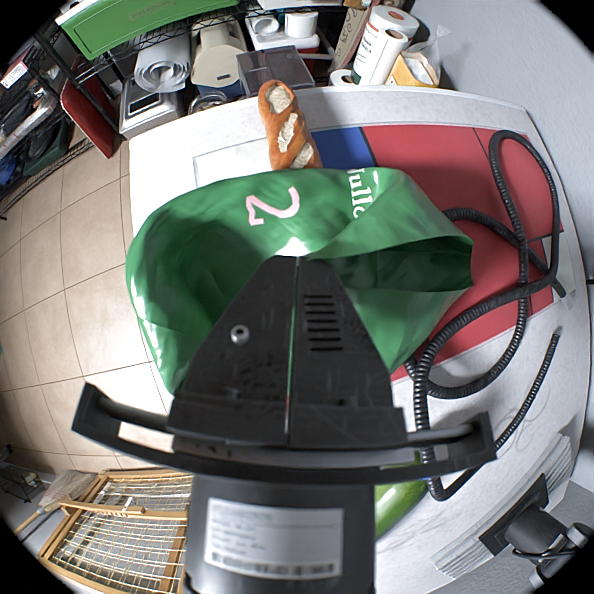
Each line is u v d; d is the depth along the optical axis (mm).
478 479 227
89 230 844
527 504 193
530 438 235
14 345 778
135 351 847
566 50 123
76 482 665
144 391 844
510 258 235
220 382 81
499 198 237
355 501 51
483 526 212
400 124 230
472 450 75
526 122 255
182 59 550
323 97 227
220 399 71
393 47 373
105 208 853
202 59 579
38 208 817
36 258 812
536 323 238
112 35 365
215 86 731
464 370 228
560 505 244
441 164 232
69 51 431
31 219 811
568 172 272
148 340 155
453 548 209
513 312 233
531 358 236
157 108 685
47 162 706
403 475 64
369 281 179
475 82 386
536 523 153
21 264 800
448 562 190
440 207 229
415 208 136
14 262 794
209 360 86
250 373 84
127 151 866
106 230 851
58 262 825
